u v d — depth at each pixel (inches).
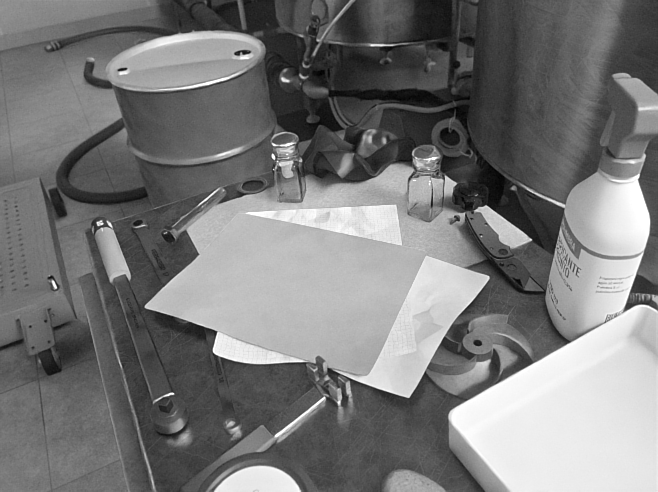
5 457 59.24
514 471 18.96
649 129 17.69
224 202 33.15
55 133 119.91
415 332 23.80
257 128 67.31
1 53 164.76
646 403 20.63
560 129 51.51
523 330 23.93
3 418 63.16
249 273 27.87
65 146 114.79
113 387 24.96
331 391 21.42
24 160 111.28
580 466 18.93
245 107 64.45
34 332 66.79
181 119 61.78
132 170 105.07
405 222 30.35
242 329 24.81
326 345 23.92
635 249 19.81
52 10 167.85
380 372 22.57
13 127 123.81
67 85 141.12
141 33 170.17
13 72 151.37
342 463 19.76
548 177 54.90
